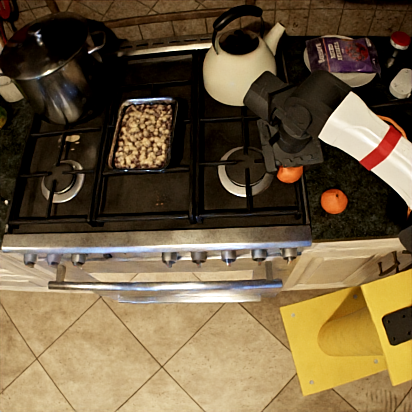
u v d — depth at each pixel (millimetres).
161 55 986
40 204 862
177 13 937
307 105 436
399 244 921
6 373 1529
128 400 1444
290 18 950
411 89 866
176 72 1003
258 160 799
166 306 1612
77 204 850
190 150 829
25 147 889
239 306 1581
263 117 539
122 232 790
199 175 800
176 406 1419
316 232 759
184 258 881
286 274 1047
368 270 1209
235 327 1543
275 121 533
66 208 849
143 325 1584
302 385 1394
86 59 787
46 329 1611
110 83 951
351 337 1000
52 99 802
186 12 935
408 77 882
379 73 888
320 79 445
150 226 807
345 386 1381
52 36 745
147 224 810
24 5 879
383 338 698
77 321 1616
